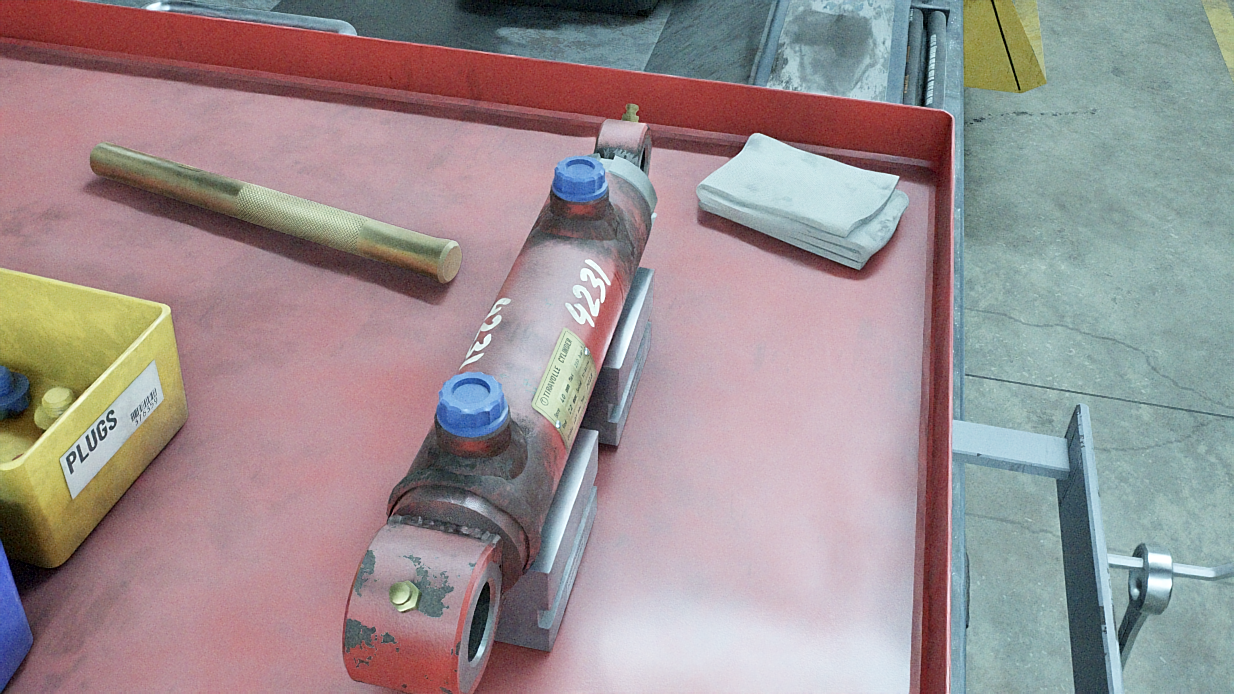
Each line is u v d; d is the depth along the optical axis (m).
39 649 0.426
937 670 0.397
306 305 0.585
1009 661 1.614
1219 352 2.144
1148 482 1.885
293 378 0.543
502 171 0.687
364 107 0.743
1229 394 2.055
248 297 0.589
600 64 1.138
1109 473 1.898
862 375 0.554
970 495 1.854
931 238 0.642
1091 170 2.632
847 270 0.619
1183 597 1.707
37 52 0.791
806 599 0.451
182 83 0.762
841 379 0.551
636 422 0.525
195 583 0.450
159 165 0.643
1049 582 1.722
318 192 0.665
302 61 0.755
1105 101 2.888
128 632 0.432
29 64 0.777
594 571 0.459
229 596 0.446
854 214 0.621
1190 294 2.279
